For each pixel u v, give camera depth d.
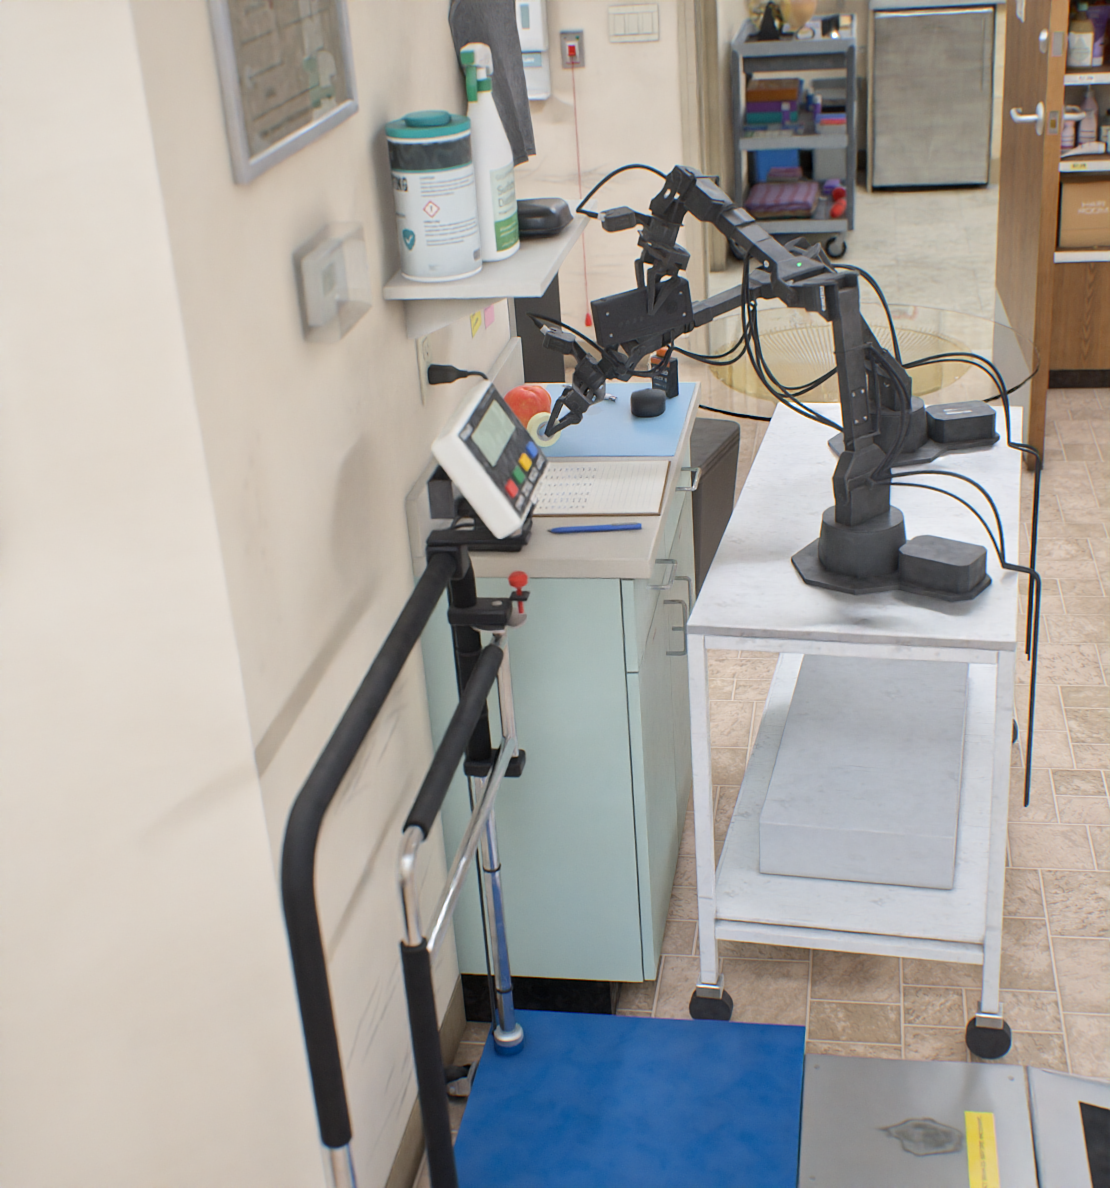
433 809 1.908
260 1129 2.012
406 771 2.441
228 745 1.812
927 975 2.842
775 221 7.127
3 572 1.634
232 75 1.717
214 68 1.704
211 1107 1.969
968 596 2.457
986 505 2.775
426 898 2.559
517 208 2.486
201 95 1.671
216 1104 1.970
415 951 1.864
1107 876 3.063
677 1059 2.560
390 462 2.345
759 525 2.761
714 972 2.704
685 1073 2.531
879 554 2.521
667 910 2.872
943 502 2.799
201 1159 1.988
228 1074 1.963
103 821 1.776
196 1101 1.956
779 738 3.153
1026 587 4.171
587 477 2.689
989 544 2.634
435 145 2.226
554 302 4.170
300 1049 1.998
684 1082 2.514
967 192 8.179
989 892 2.516
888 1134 2.389
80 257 1.564
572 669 2.492
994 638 2.346
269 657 1.876
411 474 2.453
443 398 2.635
